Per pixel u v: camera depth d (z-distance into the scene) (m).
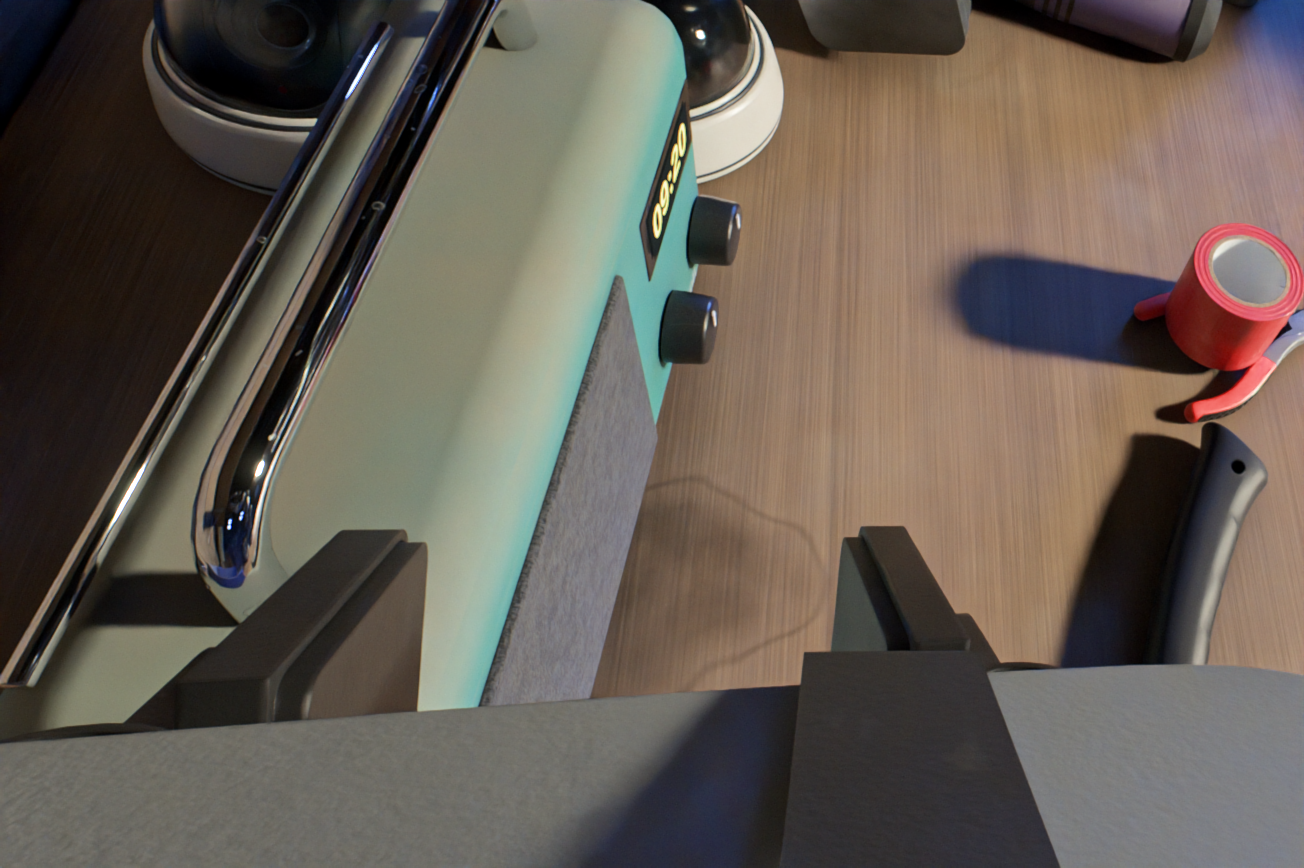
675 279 0.398
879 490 0.444
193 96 0.403
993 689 0.060
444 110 0.270
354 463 0.247
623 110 0.327
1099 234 0.559
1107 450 0.490
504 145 0.304
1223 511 0.466
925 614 0.102
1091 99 0.612
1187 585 0.441
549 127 0.311
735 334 0.461
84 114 0.422
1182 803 0.051
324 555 0.098
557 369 0.282
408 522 0.244
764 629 0.400
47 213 0.397
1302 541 0.498
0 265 0.383
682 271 0.410
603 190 0.312
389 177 0.252
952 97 0.578
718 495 0.422
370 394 0.256
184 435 0.240
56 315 0.380
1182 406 0.517
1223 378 0.534
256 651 0.078
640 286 0.344
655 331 0.376
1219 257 0.520
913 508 0.445
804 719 0.051
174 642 0.218
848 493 0.439
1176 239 0.575
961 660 0.062
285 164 0.415
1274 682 0.067
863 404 0.463
